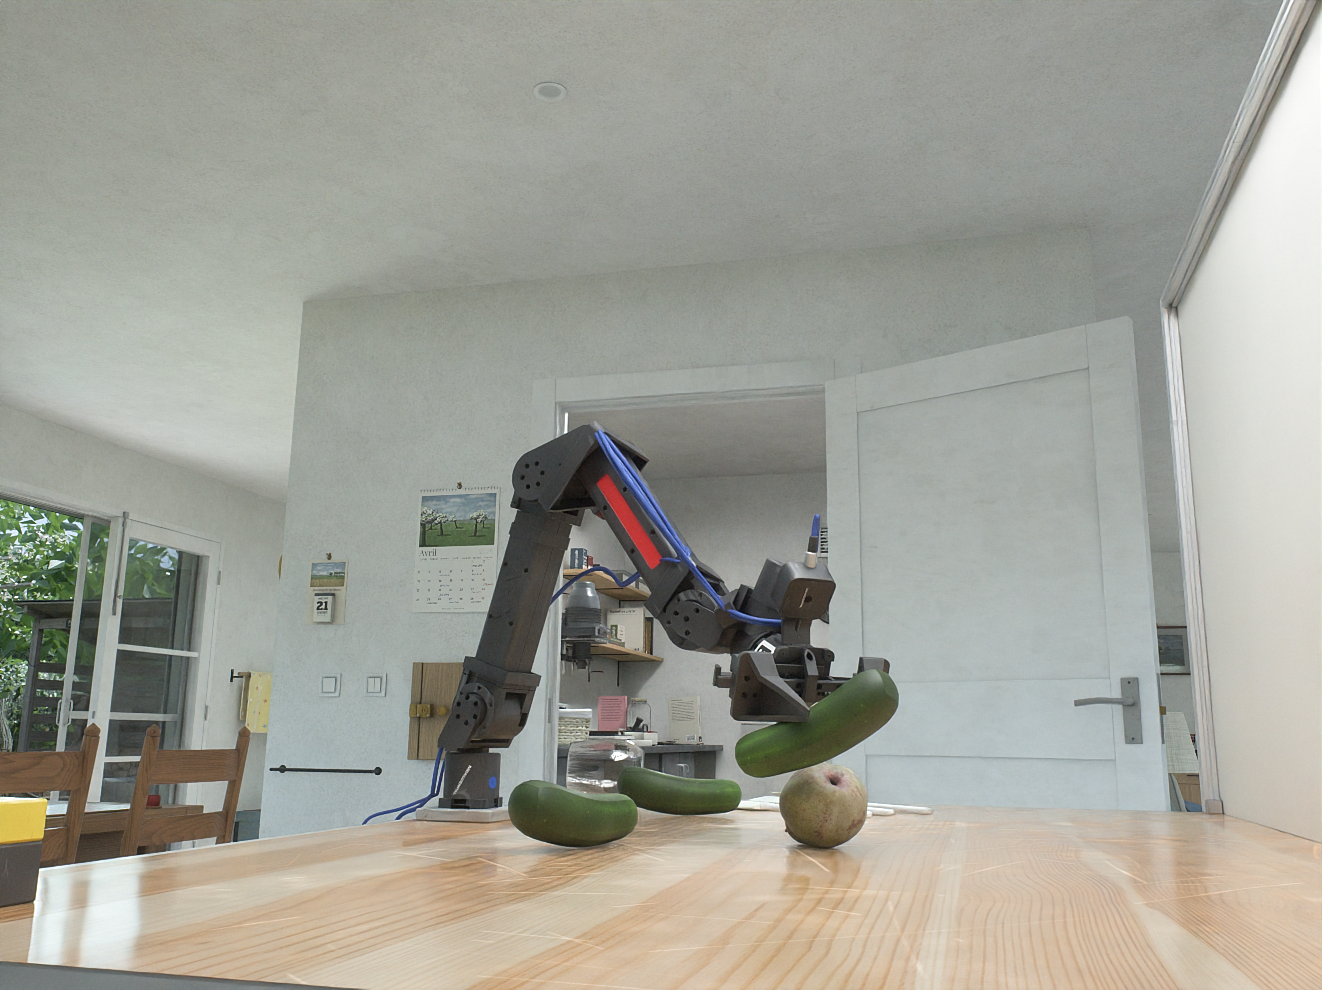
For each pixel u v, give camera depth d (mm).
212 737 7011
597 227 3538
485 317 3969
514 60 2667
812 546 1019
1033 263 3511
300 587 3938
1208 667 1553
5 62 2701
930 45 2589
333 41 2603
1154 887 730
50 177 3262
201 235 3631
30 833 607
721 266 3778
